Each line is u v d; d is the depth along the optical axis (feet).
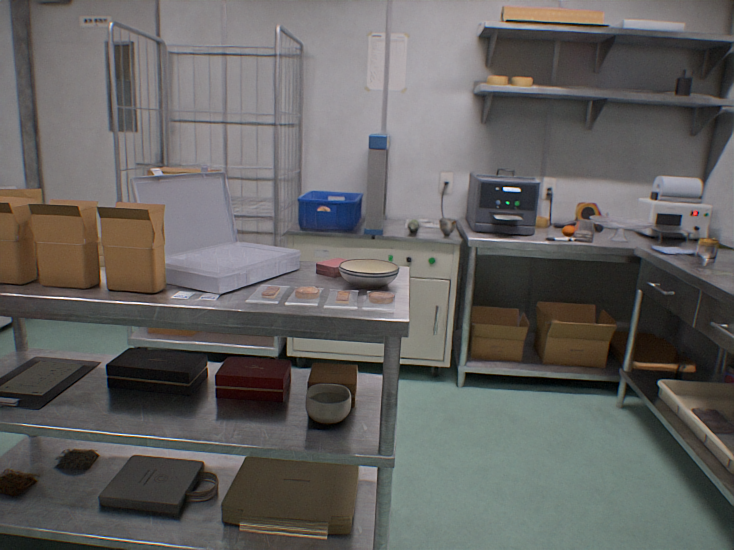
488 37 9.521
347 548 4.685
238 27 9.773
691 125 9.650
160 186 4.707
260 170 10.402
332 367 5.242
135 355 5.287
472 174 9.593
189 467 5.534
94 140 10.882
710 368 9.331
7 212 4.115
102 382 5.208
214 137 10.303
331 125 10.102
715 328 6.011
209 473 5.465
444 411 8.357
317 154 10.253
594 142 9.850
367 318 3.898
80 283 4.221
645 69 9.473
